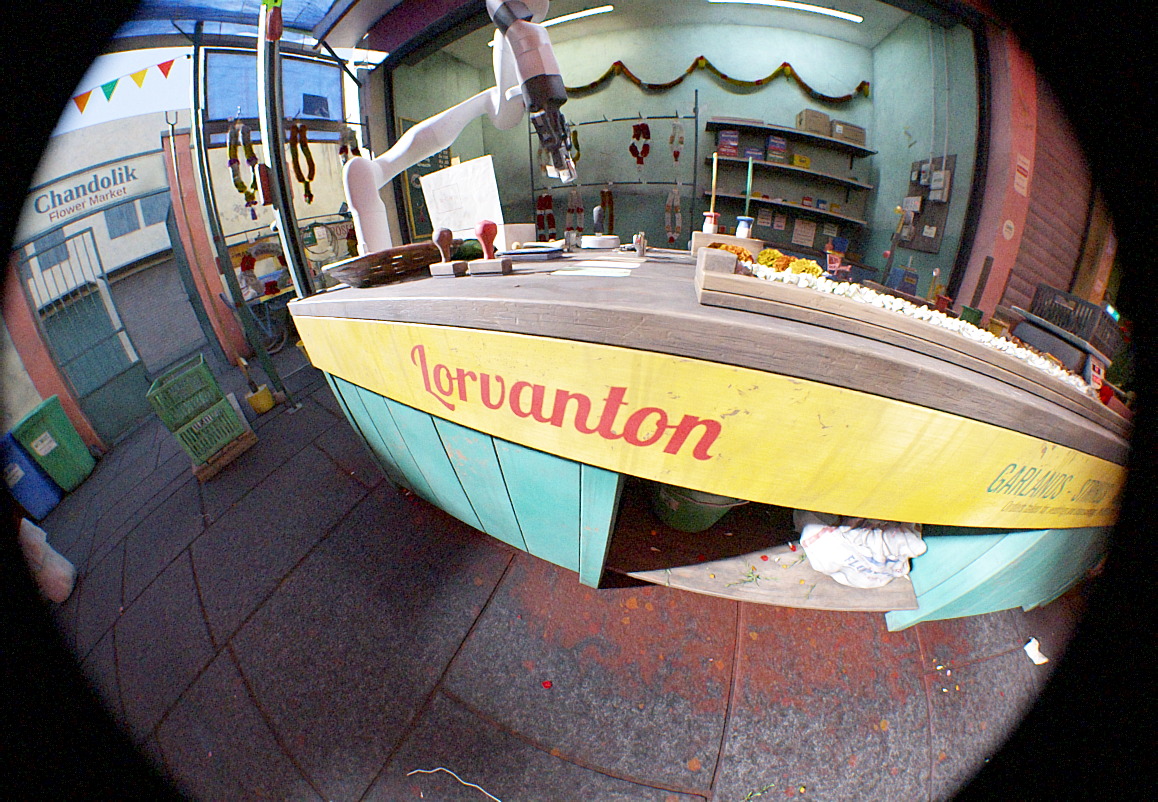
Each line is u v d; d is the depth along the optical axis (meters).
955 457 0.106
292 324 2.709
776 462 0.198
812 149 1.276
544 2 0.203
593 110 1.791
